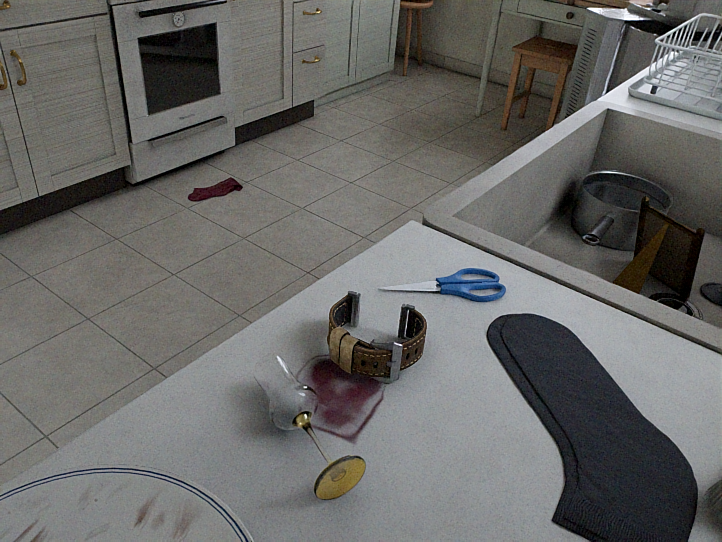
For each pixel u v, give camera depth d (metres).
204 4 2.431
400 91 3.906
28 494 0.420
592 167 1.268
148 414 0.516
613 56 2.496
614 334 0.644
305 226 2.509
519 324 0.639
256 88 2.958
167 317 1.996
